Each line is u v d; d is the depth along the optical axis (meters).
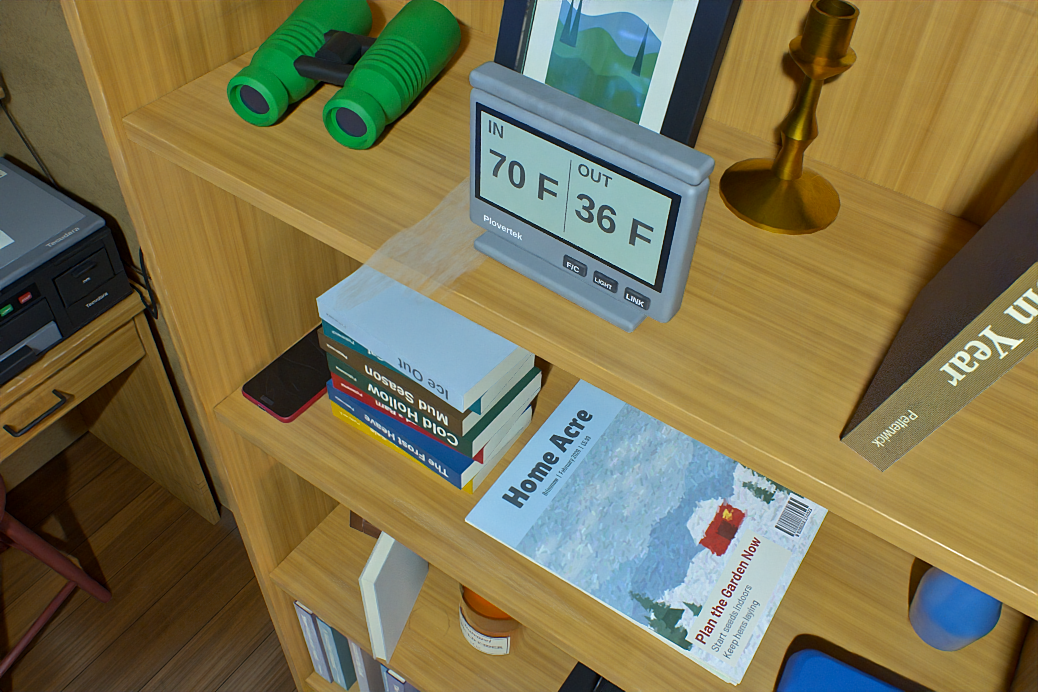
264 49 0.637
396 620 1.051
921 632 0.746
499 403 0.793
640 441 0.874
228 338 0.868
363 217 0.579
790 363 0.507
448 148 0.638
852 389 0.495
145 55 0.643
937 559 0.434
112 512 2.055
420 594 1.132
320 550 1.168
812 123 0.566
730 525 0.811
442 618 1.111
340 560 1.160
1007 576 0.415
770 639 0.750
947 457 0.464
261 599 1.925
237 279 0.841
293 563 1.153
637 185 0.462
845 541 0.821
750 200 0.596
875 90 0.596
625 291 0.512
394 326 0.761
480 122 0.508
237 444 0.959
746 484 0.844
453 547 0.798
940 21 0.545
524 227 0.538
